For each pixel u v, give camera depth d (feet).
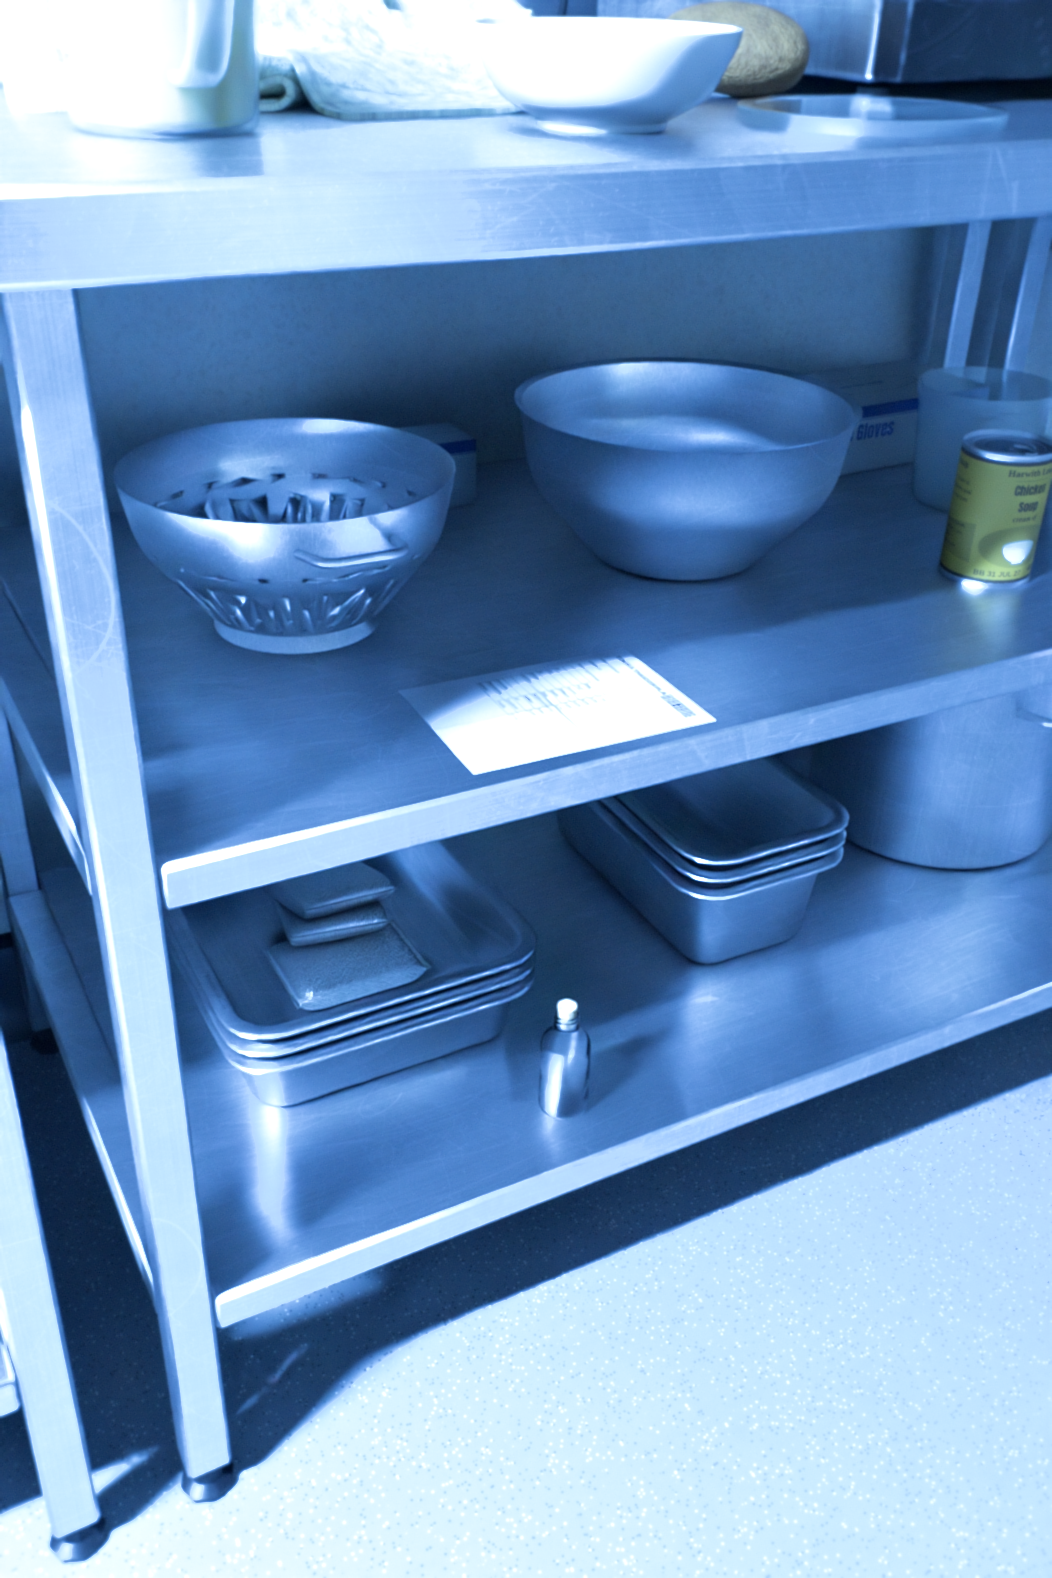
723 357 5.043
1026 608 3.696
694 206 2.339
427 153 2.280
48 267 1.923
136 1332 3.861
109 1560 3.329
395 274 4.337
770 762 4.407
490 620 3.550
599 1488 3.505
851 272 5.135
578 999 4.085
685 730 3.070
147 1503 3.448
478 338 4.564
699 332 4.947
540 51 2.436
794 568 3.903
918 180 2.525
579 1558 3.355
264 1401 3.689
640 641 3.464
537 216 2.217
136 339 4.068
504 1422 3.652
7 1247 2.797
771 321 5.069
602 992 4.115
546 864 4.687
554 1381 3.758
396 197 2.100
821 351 5.235
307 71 2.760
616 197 2.266
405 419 4.574
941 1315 3.976
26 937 4.276
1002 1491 3.533
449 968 4.011
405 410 4.559
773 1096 3.799
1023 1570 3.366
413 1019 3.661
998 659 3.422
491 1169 3.508
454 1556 3.352
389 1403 3.691
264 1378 3.747
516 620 3.554
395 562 3.189
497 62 2.524
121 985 2.635
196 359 4.173
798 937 4.372
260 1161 3.513
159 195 1.947
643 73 2.445
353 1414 3.662
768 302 5.025
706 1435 3.636
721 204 2.361
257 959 4.025
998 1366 3.840
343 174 2.061
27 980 4.636
